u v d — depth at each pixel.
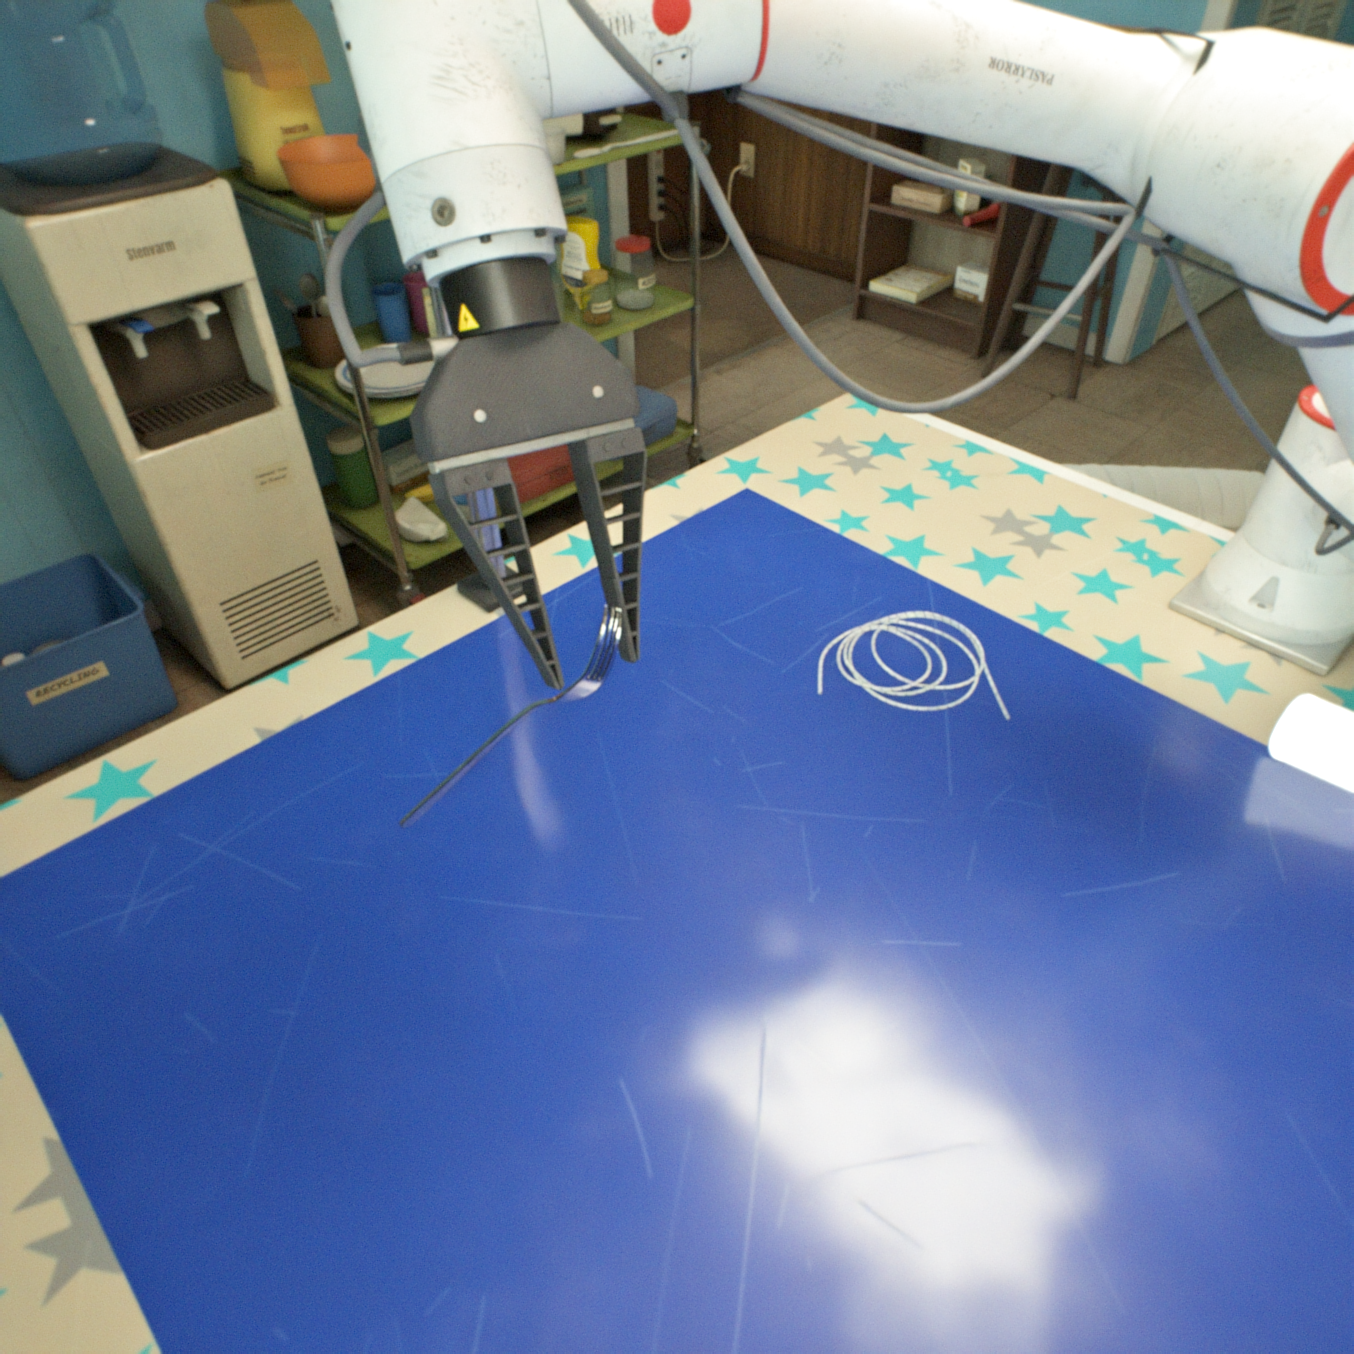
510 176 0.429
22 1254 0.572
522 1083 0.644
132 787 0.847
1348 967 0.706
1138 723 0.897
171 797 0.837
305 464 1.887
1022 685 0.938
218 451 1.754
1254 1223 0.579
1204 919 0.737
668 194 3.890
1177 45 0.608
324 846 0.795
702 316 3.542
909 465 1.263
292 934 0.732
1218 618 0.998
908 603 1.038
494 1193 0.593
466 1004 0.688
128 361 1.686
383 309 2.050
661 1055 0.658
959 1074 0.647
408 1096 0.638
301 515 1.931
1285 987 0.694
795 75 0.556
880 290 3.390
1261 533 0.952
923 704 0.918
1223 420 2.896
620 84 0.447
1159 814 0.815
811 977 0.702
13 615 1.915
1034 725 0.896
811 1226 0.578
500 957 0.716
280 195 1.746
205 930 0.736
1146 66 0.607
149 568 1.954
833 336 3.395
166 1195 0.594
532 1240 0.573
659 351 3.309
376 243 2.139
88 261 1.480
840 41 0.545
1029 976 0.702
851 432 1.333
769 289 0.517
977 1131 0.619
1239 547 0.984
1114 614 1.022
